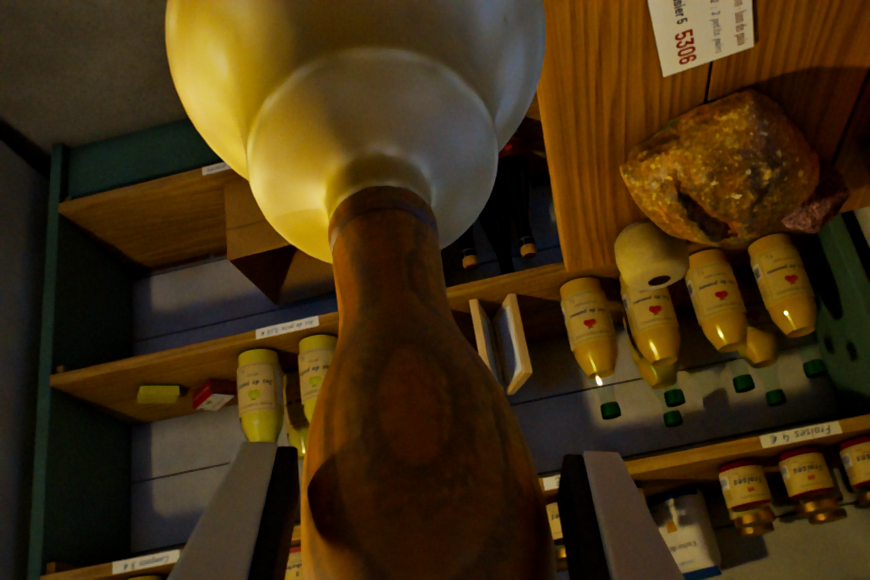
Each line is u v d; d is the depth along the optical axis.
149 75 1.864
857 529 1.657
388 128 0.138
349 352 0.099
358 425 0.087
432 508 0.077
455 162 0.145
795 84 0.719
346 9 0.146
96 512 1.817
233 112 0.166
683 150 0.710
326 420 0.091
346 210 0.127
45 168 2.098
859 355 1.570
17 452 1.744
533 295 1.709
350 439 0.086
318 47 0.140
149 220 2.019
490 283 1.654
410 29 0.145
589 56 0.646
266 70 0.147
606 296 1.772
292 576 1.536
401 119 0.139
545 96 0.682
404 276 0.113
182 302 2.162
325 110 0.138
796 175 0.726
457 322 1.773
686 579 1.622
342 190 0.134
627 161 0.756
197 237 2.120
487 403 0.091
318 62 0.137
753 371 1.817
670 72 0.674
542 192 2.091
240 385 1.706
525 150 1.826
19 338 1.835
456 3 0.160
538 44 0.188
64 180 1.990
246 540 0.073
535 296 1.714
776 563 1.660
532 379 1.903
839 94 0.742
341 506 0.080
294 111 0.139
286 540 0.079
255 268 1.985
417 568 0.074
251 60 0.154
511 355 1.696
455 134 0.143
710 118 0.704
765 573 1.656
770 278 1.584
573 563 0.079
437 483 0.079
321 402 0.095
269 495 0.079
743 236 0.773
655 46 0.648
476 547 0.075
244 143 0.153
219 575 0.070
